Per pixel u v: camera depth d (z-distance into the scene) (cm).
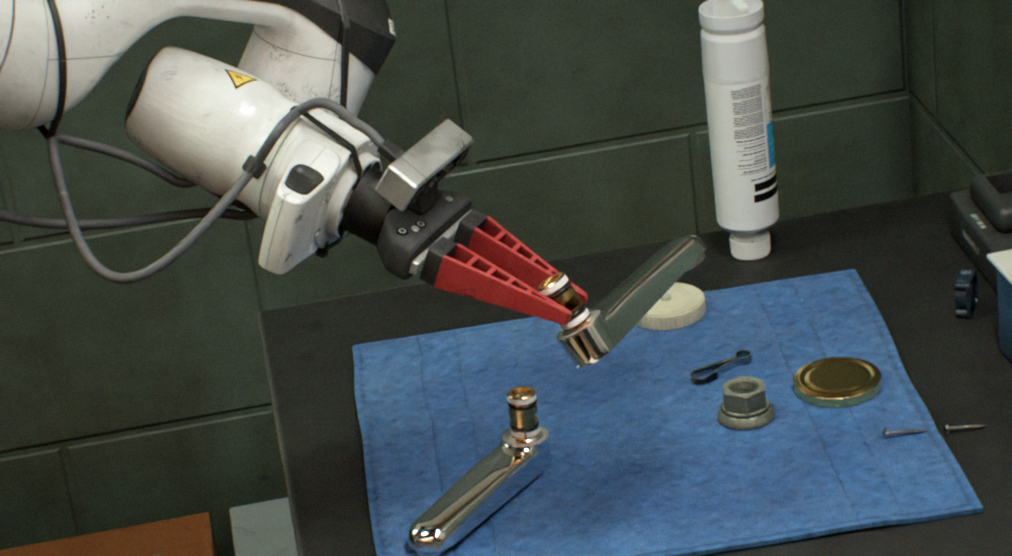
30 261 275.3
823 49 280.4
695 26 276.8
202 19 267.2
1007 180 220.8
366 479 196.5
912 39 279.0
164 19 177.0
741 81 216.1
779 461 191.9
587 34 275.1
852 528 182.2
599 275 225.7
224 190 179.3
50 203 272.9
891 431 192.6
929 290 215.7
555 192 282.3
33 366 280.5
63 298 277.8
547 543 184.9
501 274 174.2
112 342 280.9
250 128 176.8
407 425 203.5
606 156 281.5
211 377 284.7
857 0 278.7
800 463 191.3
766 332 211.1
